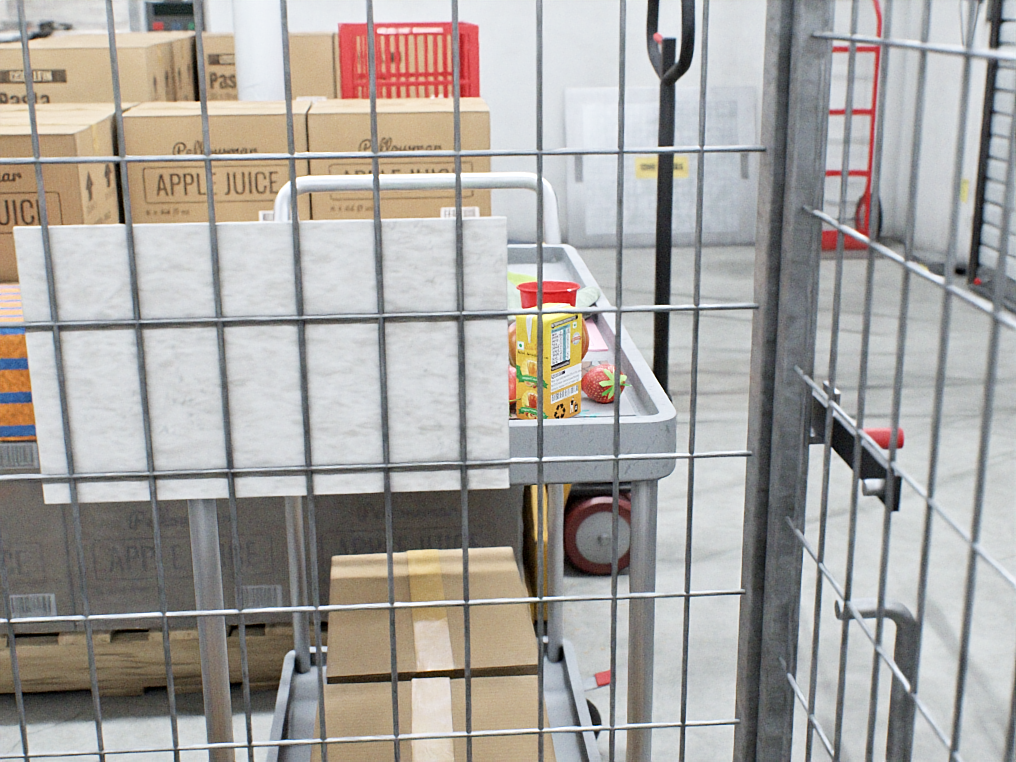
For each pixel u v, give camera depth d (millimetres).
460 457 865
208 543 1198
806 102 774
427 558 2043
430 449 862
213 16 6065
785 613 866
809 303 786
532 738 1556
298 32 3929
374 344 839
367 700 1642
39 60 3124
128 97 3163
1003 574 531
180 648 2356
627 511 2797
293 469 854
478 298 836
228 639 2358
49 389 832
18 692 884
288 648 2371
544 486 2801
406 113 2787
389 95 3513
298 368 840
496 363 849
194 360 834
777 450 838
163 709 2331
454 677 1717
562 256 1964
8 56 3116
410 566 2016
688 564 893
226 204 2813
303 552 2057
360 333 837
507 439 864
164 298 821
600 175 6298
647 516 1221
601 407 1293
